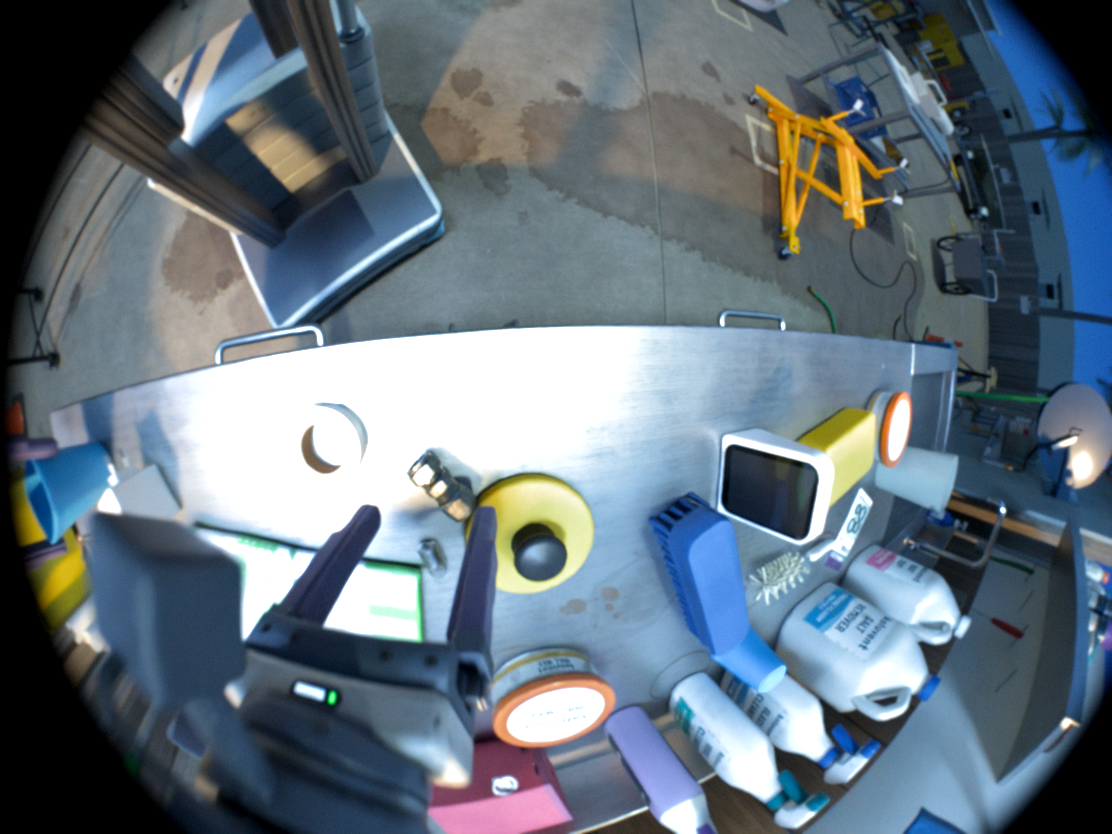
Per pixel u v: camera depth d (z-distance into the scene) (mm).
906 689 273
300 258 644
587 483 286
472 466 249
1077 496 434
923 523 822
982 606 419
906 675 284
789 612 476
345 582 135
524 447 261
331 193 639
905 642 316
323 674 65
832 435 362
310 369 192
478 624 110
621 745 310
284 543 196
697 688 374
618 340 276
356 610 208
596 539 299
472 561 145
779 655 470
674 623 362
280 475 191
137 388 119
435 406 232
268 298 625
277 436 188
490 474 255
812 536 251
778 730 309
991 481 837
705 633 311
